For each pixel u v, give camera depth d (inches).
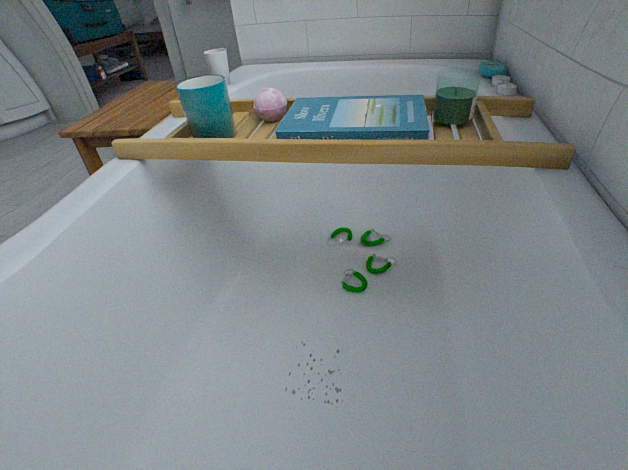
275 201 42.38
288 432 22.99
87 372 19.08
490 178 26.40
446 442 21.41
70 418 18.00
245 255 36.14
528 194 19.39
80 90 91.75
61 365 17.58
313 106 24.27
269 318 30.43
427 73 36.40
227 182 34.78
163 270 25.84
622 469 11.00
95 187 20.94
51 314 17.08
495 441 18.40
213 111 21.81
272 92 24.42
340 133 20.62
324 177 44.12
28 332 16.03
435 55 39.20
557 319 14.72
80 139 35.85
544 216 17.19
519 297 19.10
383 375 25.62
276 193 42.66
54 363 17.22
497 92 28.52
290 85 39.71
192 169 29.34
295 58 42.27
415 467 20.61
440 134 21.85
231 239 34.90
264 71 39.58
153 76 128.43
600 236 14.15
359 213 41.30
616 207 15.30
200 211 30.48
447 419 22.51
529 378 16.48
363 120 21.57
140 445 21.65
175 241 27.23
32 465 16.78
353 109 23.20
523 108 23.91
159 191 25.43
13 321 15.46
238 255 35.40
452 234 33.71
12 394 15.71
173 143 22.12
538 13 25.09
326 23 39.19
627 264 12.83
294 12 39.03
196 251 29.74
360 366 26.33
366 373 25.85
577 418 12.50
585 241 14.04
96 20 101.20
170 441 22.60
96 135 34.18
